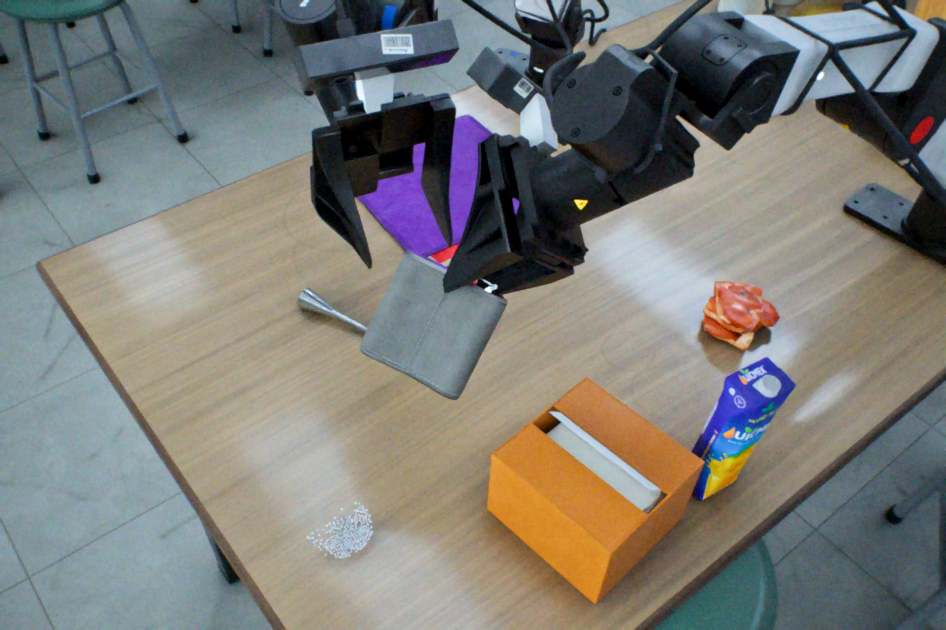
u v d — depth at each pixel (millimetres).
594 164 609
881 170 1148
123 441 1734
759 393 677
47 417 1770
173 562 1557
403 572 738
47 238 2143
